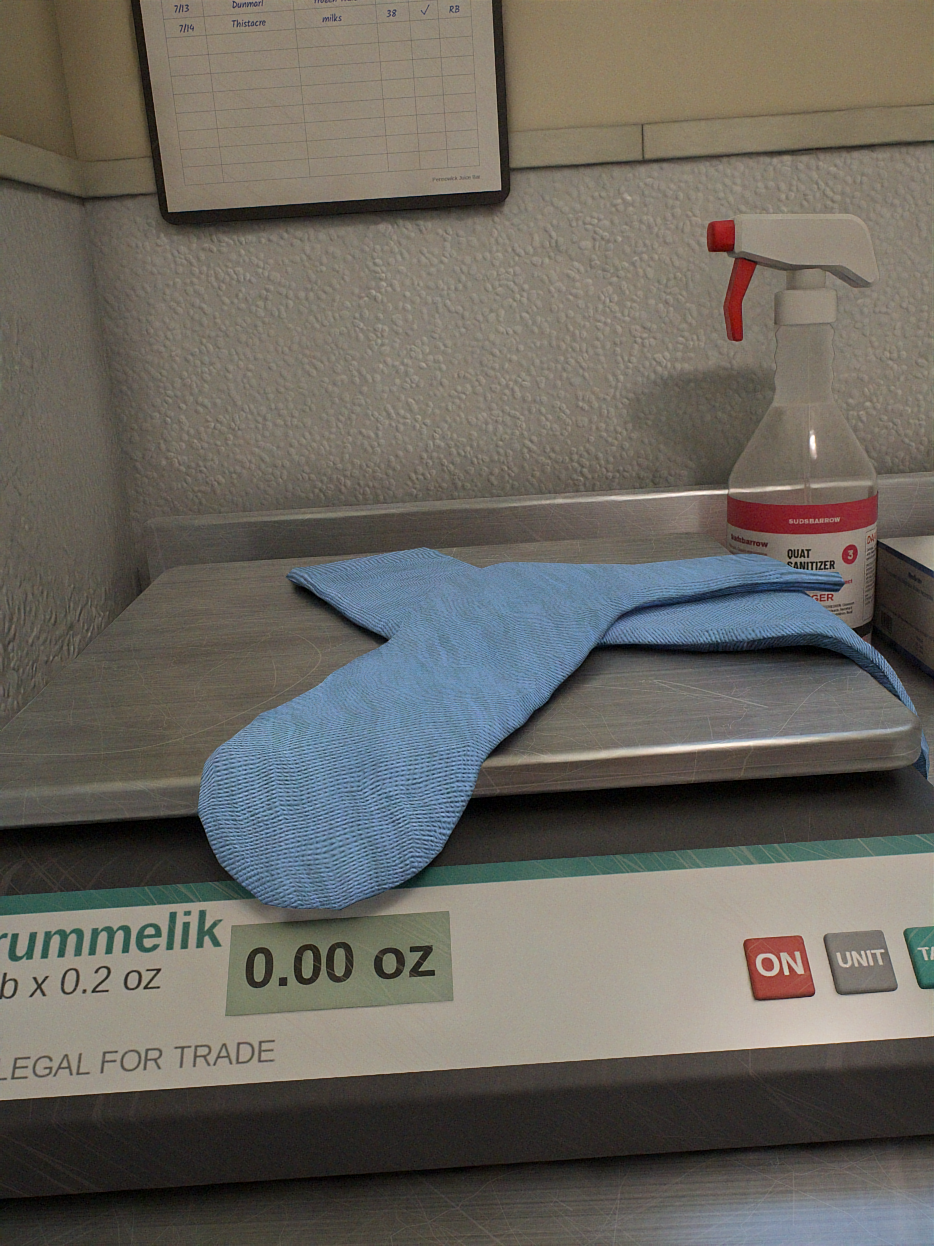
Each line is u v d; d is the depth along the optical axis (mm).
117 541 749
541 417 757
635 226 722
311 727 345
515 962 314
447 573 534
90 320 721
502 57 686
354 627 484
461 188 708
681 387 750
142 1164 296
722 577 459
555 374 748
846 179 712
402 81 689
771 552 648
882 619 713
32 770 350
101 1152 295
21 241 619
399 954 316
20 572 594
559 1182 297
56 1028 308
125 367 750
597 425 758
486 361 747
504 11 687
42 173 645
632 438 760
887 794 346
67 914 327
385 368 748
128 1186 297
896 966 310
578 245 725
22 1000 312
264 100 693
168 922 324
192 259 730
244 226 724
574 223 722
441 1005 308
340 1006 308
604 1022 304
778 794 351
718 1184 293
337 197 710
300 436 762
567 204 718
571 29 690
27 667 596
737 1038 300
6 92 610
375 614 472
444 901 325
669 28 689
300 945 319
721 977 310
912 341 740
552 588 464
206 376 751
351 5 677
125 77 700
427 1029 304
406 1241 282
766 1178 294
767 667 401
